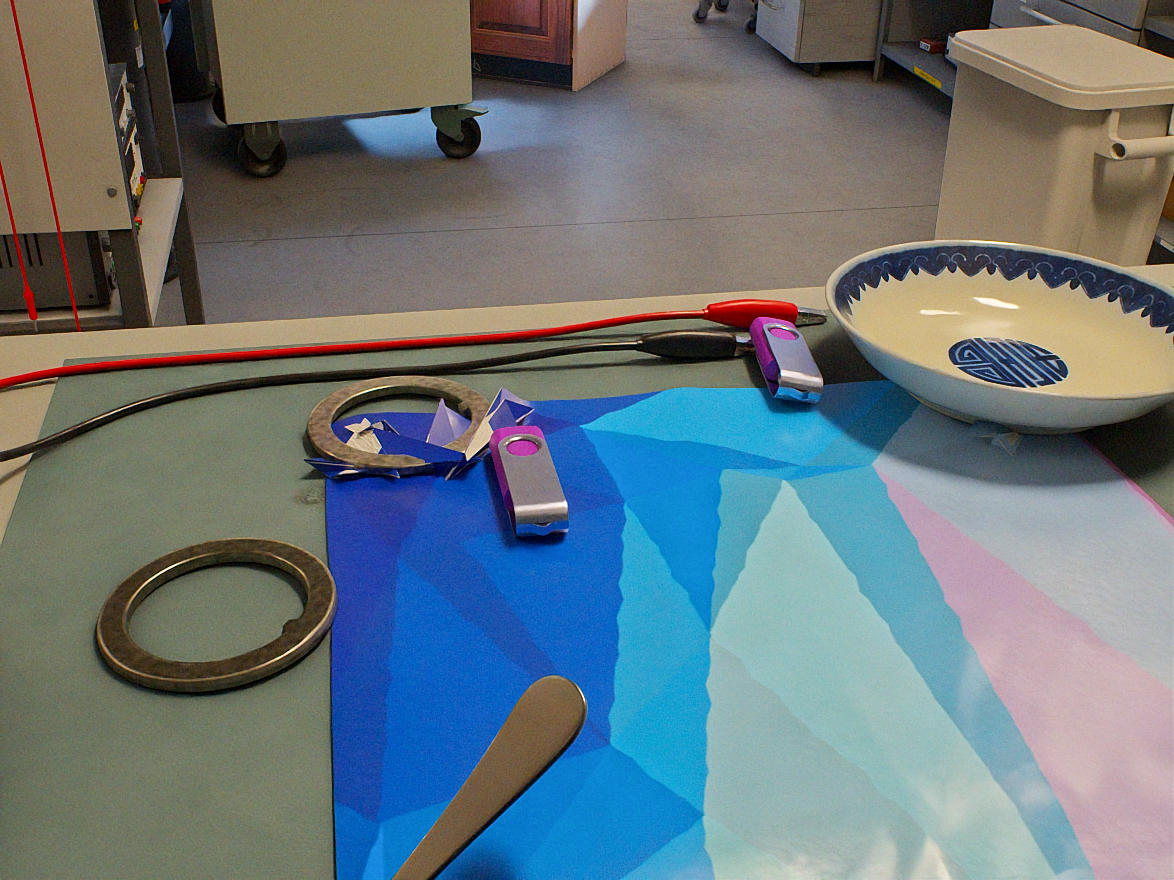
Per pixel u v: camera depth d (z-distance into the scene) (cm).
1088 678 35.9
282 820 31.0
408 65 335.1
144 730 33.5
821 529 41.9
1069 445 47.0
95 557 40.1
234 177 337.9
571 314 56.7
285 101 327.7
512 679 35.3
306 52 323.8
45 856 29.9
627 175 345.7
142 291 162.7
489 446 45.4
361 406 48.7
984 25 439.0
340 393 48.4
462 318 56.1
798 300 58.5
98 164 153.2
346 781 31.9
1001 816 31.1
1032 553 41.0
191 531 41.4
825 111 401.7
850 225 316.5
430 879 27.2
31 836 30.5
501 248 299.3
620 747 33.1
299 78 326.2
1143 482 45.1
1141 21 285.5
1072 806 31.6
